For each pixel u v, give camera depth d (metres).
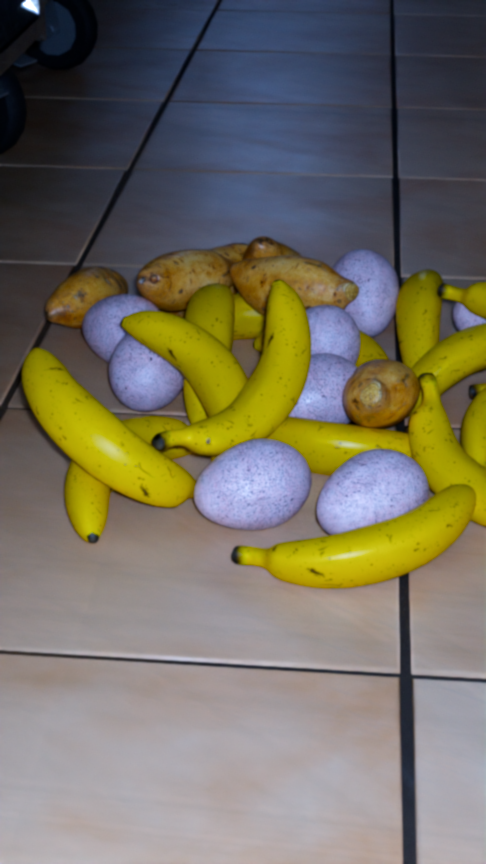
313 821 0.684
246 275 1.138
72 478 0.917
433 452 0.938
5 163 1.633
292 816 0.687
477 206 1.502
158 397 1.044
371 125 1.780
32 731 0.742
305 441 0.966
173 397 1.058
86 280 1.176
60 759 0.723
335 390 1.005
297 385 0.954
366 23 2.326
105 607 0.844
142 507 0.947
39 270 1.332
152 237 1.415
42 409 0.911
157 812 0.689
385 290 1.138
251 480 0.889
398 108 1.854
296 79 1.991
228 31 2.268
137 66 2.056
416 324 1.108
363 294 1.134
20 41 1.411
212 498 0.894
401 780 0.711
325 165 1.630
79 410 0.902
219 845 0.670
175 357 1.010
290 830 0.679
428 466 0.936
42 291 1.286
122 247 1.389
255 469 0.891
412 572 0.878
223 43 2.191
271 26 2.303
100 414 0.904
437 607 0.844
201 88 1.945
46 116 1.813
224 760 0.723
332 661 0.798
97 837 0.674
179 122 1.791
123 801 0.696
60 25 1.985
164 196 1.529
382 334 1.202
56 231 1.430
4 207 1.495
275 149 1.686
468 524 0.929
